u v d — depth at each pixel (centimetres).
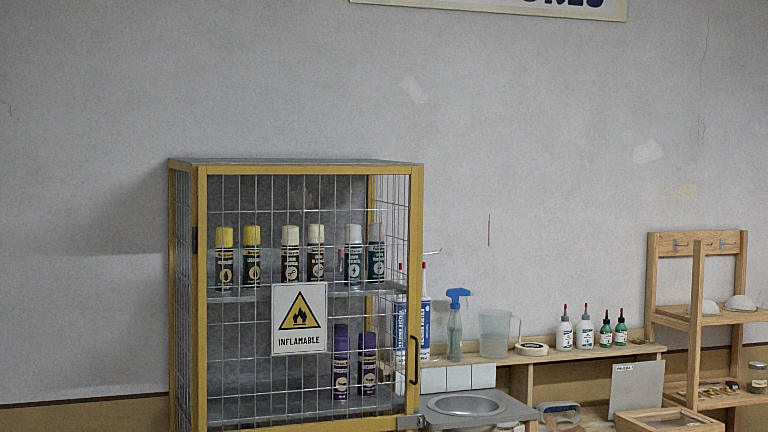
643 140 347.4
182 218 287.6
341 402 278.0
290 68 296.9
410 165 269.0
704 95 355.6
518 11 322.8
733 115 361.4
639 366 328.9
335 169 258.7
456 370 306.4
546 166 333.4
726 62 358.1
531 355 322.9
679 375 362.9
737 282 366.6
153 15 280.4
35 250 274.1
